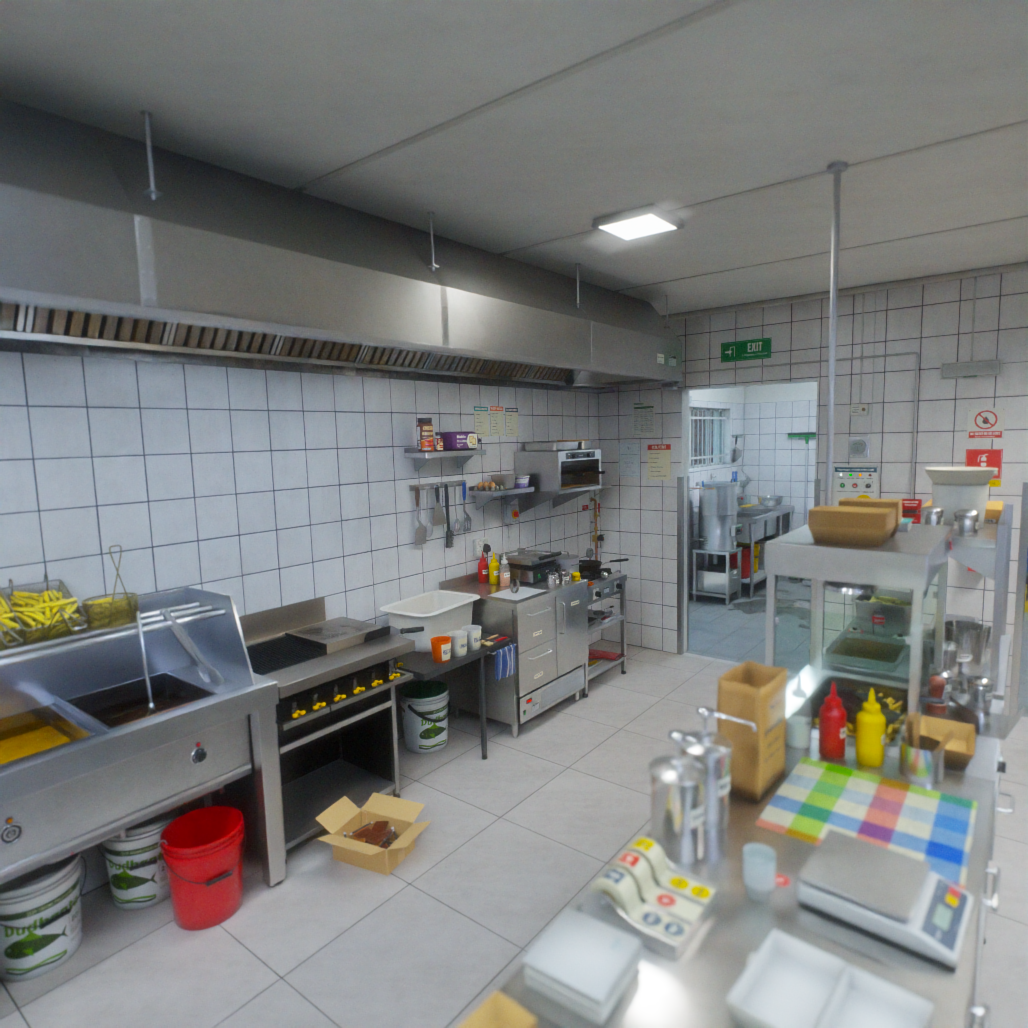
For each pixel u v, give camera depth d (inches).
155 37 60.45
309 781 135.78
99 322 99.20
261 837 107.94
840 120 80.29
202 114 74.67
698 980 45.13
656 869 53.59
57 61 63.76
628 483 223.59
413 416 160.35
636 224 113.53
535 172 93.51
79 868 96.33
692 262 144.93
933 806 65.01
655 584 221.31
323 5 56.67
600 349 148.48
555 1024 42.06
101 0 55.28
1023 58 67.79
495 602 157.92
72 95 69.94
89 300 68.41
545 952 45.46
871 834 60.78
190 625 117.00
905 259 147.31
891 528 78.13
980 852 57.89
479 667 148.17
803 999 43.35
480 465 180.67
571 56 65.26
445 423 169.16
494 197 102.75
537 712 164.17
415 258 108.68
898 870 52.17
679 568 215.18
